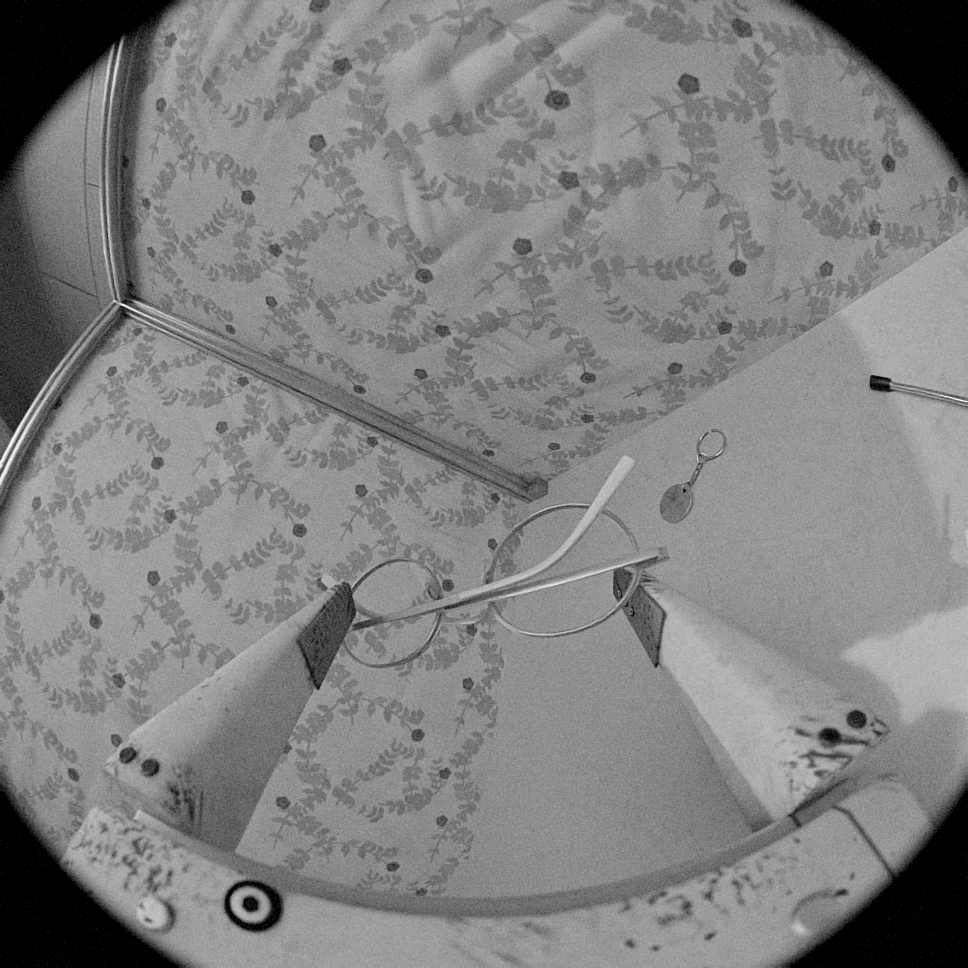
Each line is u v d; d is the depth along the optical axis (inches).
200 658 9.86
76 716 5.77
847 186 4.36
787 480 8.49
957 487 3.61
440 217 8.83
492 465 19.07
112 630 8.14
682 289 9.29
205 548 11.39
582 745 10.65
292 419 15.06
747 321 9.44
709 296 9.19
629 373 12.62
